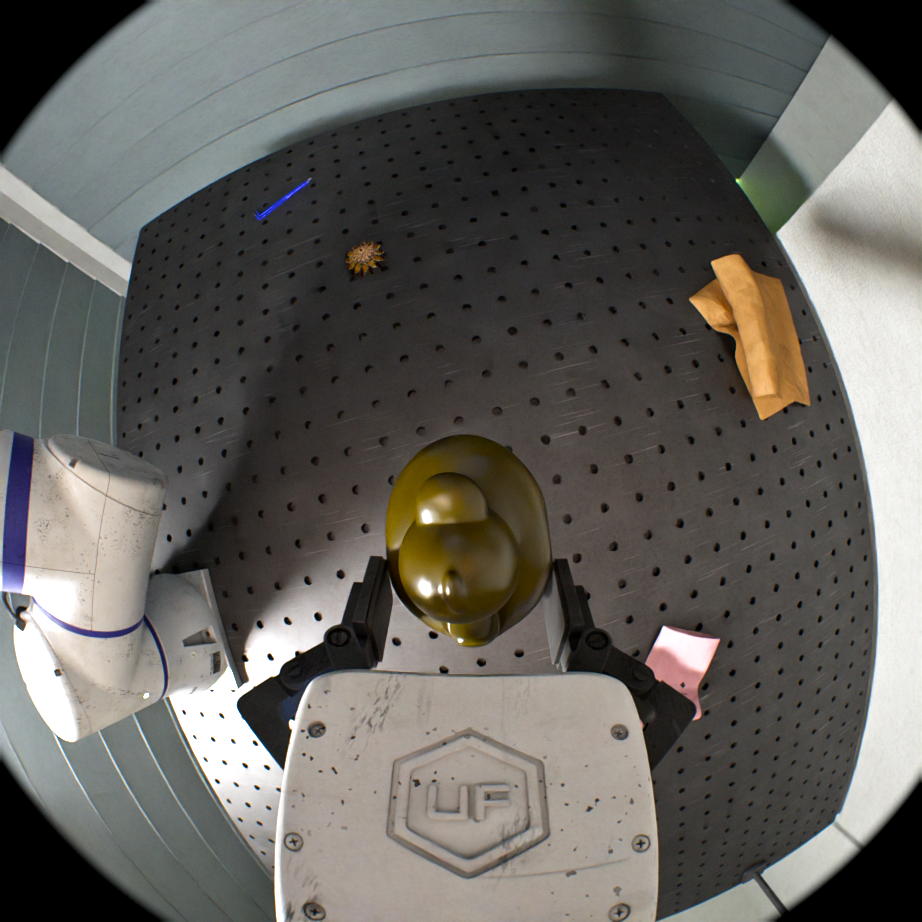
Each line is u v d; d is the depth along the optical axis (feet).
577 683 0.329
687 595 1.514
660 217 1.751
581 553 1.567
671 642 1.448
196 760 3.029
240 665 1.569
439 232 1.789
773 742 1.346
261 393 1.729
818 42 1.282
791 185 3.710
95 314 3.287
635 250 1.728
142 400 1.780
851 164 0.903
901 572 1.245
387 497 1.637
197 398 1.779
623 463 1.603
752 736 1.371
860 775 1.129
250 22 1.471
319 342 1.744
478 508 0.409
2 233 1.426
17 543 0.538
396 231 1.804
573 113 1.891
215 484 1.687
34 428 2.282
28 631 0.644
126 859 1.132
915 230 0.711
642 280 1.705
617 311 1.689
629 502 1.582
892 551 1.337
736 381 1.619
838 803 1.138
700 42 2.131
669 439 1.605
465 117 1.915
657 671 1.470
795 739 1.329
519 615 0.530
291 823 0.194
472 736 0.281
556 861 0.175
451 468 0.528
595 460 1.611
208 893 1.642
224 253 1.869
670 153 1.820
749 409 1.599
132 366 1.819
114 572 0.866
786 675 1.406
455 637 0.507
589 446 1.620
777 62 2.008
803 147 3.015
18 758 0.801
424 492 0.409
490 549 0.394
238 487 1.678
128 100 1.536
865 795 0.962
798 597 1.462
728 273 1.588
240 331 1.783
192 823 2.308
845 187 1.036
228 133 2.650
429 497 0.405
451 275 1.751
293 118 2.837
